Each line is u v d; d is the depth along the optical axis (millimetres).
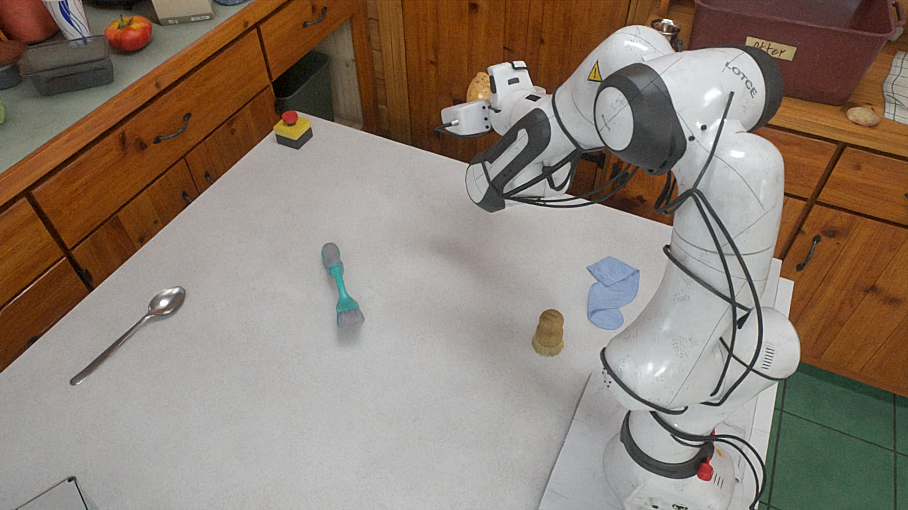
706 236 677
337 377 1202
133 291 1342
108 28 1598
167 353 1237
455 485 1061
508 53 2258
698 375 758
